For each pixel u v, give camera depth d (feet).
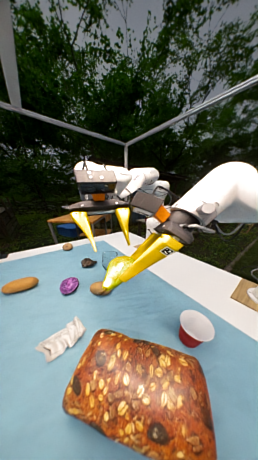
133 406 0.574
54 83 24.392
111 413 0.562
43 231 10.681
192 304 1.479
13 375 0.872
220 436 0.668
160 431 0.523
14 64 1.227
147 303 1.478
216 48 18.809
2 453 0.611
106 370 0.693
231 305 1.481
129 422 0.542
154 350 0.790
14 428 0.677
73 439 0.650
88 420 0.568
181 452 0.491
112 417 0.556
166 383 0.643
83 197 0.918
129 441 0.515
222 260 6.695
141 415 0.554
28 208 16.357
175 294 1.623
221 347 1.063
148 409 0.567
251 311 1.409
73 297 1.539
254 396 0.805
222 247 8.268
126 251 2.826
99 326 1.209
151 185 2.005
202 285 1.802
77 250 2.813
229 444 0.647
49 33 39.260
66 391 0.655
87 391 0.628
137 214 13.372
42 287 1.689
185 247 8.276
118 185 1.112
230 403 0.776
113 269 0.652
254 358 0.996
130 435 0.524
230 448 0.637
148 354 0.766
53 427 0.682
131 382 0.645
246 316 1.348
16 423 0.691
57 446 0.631
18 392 0.799
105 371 0.689
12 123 34.443
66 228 9.253
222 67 19.912
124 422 0.544
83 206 0.800
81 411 0.589
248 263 4.641
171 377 0.665
